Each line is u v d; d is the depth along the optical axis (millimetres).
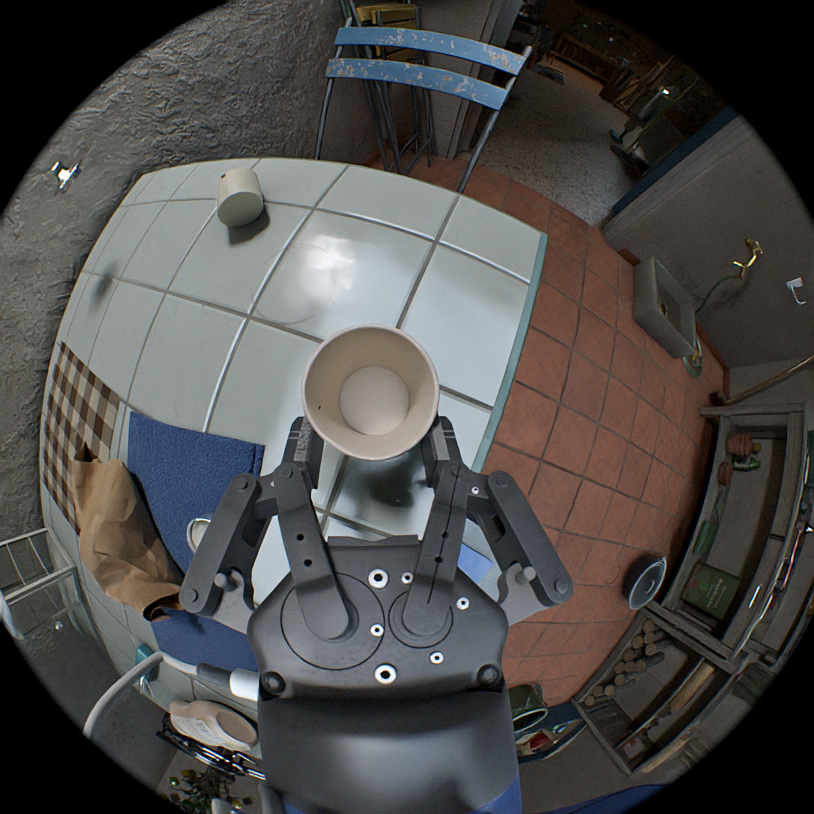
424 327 181
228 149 291
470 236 185
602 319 999
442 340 182
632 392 1008
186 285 166
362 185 179
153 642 151
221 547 73
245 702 159
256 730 157
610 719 641
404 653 58
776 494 462
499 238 188
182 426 166
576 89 1164
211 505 165
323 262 176
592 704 806
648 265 896
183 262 165
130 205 154
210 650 158
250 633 56
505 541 94
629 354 1011
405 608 62
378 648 59
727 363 1041
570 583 72
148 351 162
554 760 699
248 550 87
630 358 1011
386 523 177
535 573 76
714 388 1101
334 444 116
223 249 169
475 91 233
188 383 166
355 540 85
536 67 1128
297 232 175
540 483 959
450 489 101
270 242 173
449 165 956
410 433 131
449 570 73
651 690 620
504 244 188
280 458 172
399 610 67
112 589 114
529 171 995
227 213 146
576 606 975
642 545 1013
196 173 164
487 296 185
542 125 1032
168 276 164
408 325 180
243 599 67
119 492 128
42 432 137
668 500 1033
